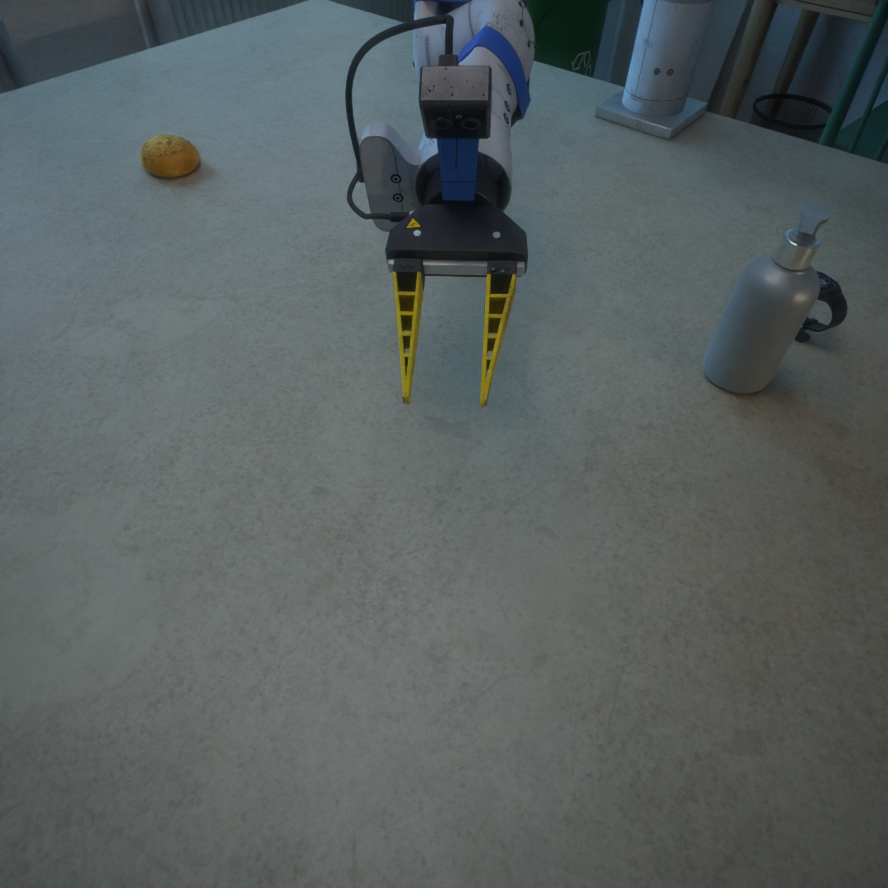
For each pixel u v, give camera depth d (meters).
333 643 0.414
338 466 0.510
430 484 0.500
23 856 0.336
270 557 0.455
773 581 0.447
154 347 0.602
